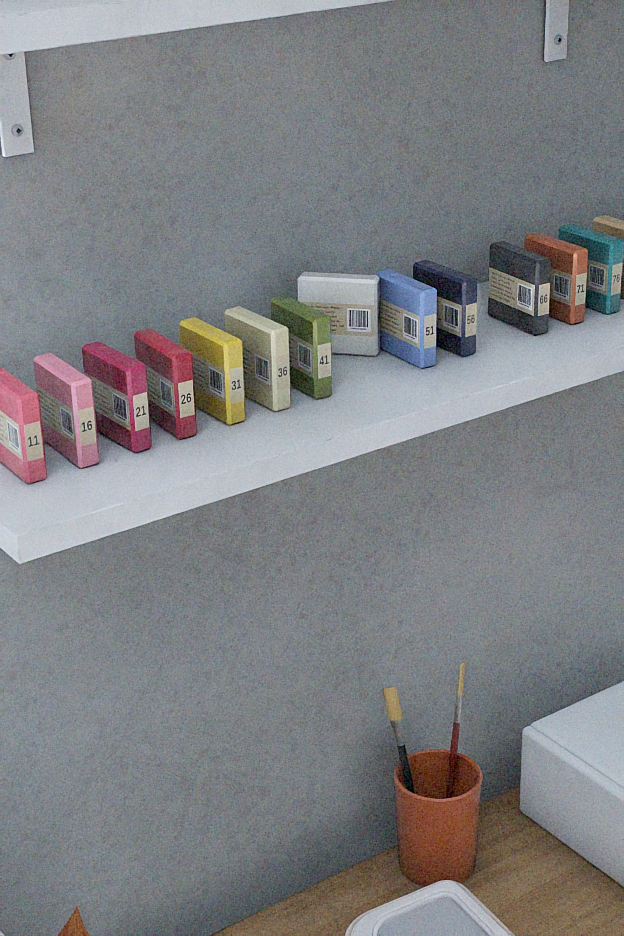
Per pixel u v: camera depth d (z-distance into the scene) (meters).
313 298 1.085
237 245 1.092
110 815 1.199
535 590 1.398
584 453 1.375
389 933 1.180
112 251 1.037
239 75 1.048
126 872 1.228
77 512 0.888
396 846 1.357
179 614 1.172
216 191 1.068
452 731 1.309
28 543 0.871
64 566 1.098
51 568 1.092
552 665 1.447
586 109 1.240
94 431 0.934
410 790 1.300
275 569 1.212
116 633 1.144
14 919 1.178
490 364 1.077
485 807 1.402
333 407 1.016
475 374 1.062
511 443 1.317
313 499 1.211
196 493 0.926
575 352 1.094
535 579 1.393
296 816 1.317
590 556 1.426
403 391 1.038
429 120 1.153
